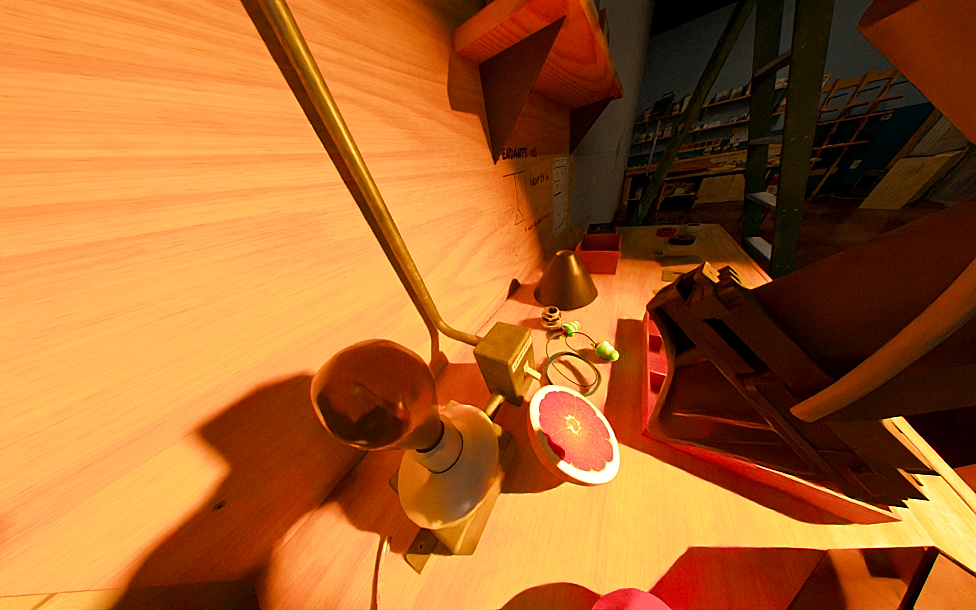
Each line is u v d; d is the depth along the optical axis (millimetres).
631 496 202
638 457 226
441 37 262
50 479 113
